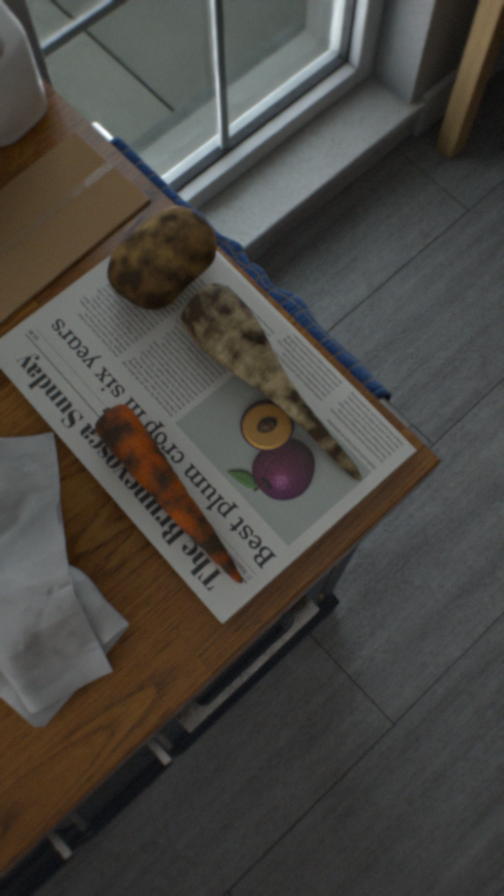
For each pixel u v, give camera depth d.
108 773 0.605
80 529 0.657
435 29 1.564
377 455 0.661
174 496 0.631
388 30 1.626
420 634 1.524
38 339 0.693
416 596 1.545
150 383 0.681
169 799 1.441
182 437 0.667
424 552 1.570
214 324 0.651
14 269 0.722
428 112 1.792
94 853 1.415
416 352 1.693
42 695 0.603
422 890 1.395
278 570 0.634
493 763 1.456
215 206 1.660
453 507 1.596
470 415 1.652
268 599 0.640
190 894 1.395
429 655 1.513
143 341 0.692
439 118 1.862
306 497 0.651
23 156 0.762
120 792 1.342
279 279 1.745
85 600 0.622
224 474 0.657
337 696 1.492
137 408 0.674
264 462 0.660
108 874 1.405
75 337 0.694
